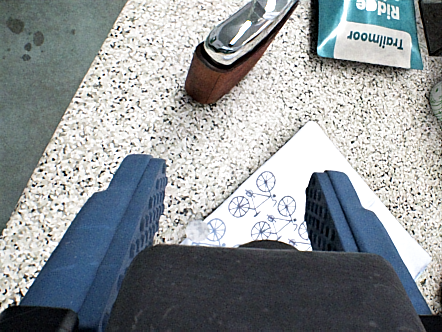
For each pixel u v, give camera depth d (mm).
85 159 318
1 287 275
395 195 422
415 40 448
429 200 437
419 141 451
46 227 296
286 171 363
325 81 422
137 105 344
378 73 452
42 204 298
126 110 339
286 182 362
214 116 368
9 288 277
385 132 436
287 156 365
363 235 84
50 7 1022
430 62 487
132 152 333
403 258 394
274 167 358
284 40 415
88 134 323
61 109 976
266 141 381
